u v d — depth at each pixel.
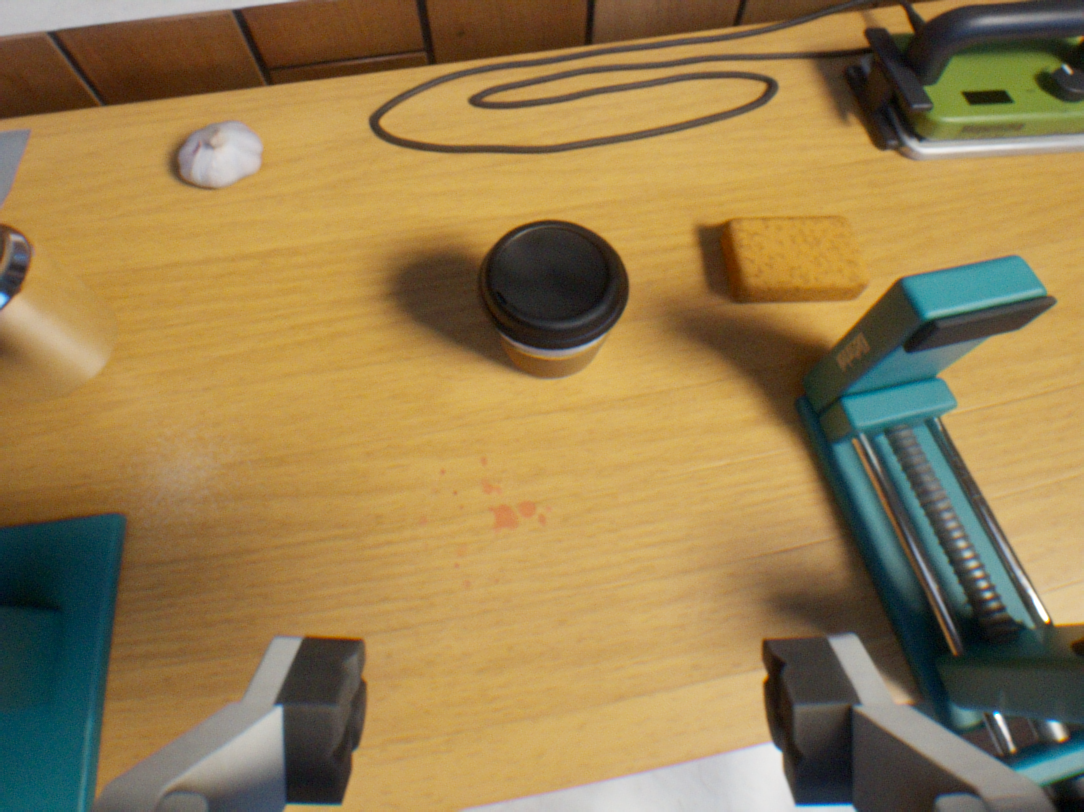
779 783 0.353
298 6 0.518
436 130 0.510
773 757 0.362
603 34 0.598
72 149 0.501
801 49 0.565
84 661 0.277
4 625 0.251
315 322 0.404
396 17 0.543
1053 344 0.384
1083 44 0.473
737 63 0.555
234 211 0.461
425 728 0.270
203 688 0.279
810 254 0.398
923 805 0.085
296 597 0.305
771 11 0.613
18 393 0.349
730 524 0.325
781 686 0.103
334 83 0.547
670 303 0.410
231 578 0.311
